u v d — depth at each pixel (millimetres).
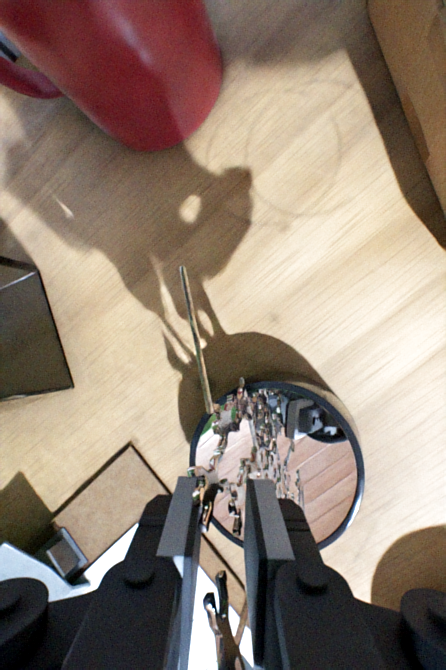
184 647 68
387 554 181
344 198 188
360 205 186
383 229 183
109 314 218
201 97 190
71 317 224
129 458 210
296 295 193
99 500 214
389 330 182
